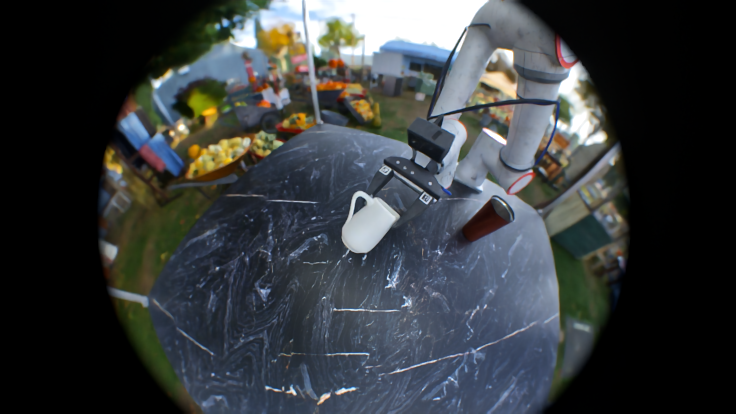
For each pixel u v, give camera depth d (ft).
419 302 0.948
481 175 1.516
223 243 1.086
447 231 1.299
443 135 0.528
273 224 1.247
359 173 1.679
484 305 0.901
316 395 0.543
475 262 1.123
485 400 0.429
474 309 0.891
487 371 0.580
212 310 0.739
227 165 3.310
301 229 1.239
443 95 0.845
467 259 1.141
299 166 1.727
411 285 1.021
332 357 0.715
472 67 0.561
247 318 0.778
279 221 1.269
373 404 0.527
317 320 0.851
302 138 2.166
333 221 1.302
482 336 0.757
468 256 1.157
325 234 1.227
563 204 3.800
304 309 0.884
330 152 1.916
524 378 0.436
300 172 1.661
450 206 1.480
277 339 0.736
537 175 8.257
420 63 20.954
